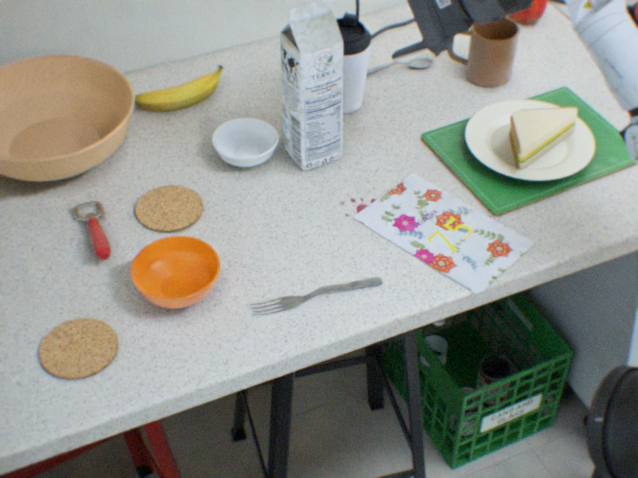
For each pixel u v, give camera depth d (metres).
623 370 0.831
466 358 2.460
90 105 1.636
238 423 2.287
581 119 1.645
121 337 1.324
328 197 1.519
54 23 1.639
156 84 1.726
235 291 1.383
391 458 2.266
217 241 1.452
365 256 1.430
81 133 1.611
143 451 2.172
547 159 1.565
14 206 1.506
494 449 2.274
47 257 1.430
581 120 1.643
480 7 1.295
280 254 1.433
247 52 1.794
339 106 1.507
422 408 2.288
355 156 1.588
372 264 1.419
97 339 1.314
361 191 1.529
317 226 1.474
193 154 1.592
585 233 1.463
